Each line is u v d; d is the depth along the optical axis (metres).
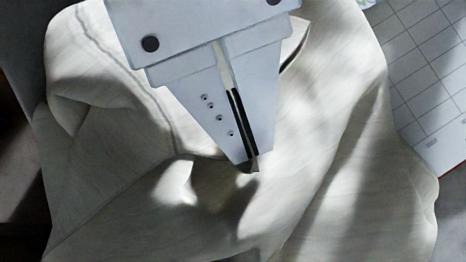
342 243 0.396
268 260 0.393
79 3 0.429
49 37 0.421
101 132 0.398
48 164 0.420
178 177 0.387
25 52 0.442
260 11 0.320
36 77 0.440
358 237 0.397
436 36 0.437
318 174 0.386
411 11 0.438
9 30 0.443
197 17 0.315
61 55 0.405
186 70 0.338
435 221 0.425
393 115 0.432
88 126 0.400
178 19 0.313
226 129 0.365
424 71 0.435
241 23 0.321
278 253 0.393
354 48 0.411
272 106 0.364
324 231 0.395
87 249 0.413
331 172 0.406
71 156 0.402
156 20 0.311
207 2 0.313
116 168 0.396
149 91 0.384
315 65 0.413
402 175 0.407
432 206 0.425
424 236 0.407
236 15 0.319
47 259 0.412
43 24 0.443
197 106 0.353
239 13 0.318
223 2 0.314
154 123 0.387
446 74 0.435
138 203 0.395
